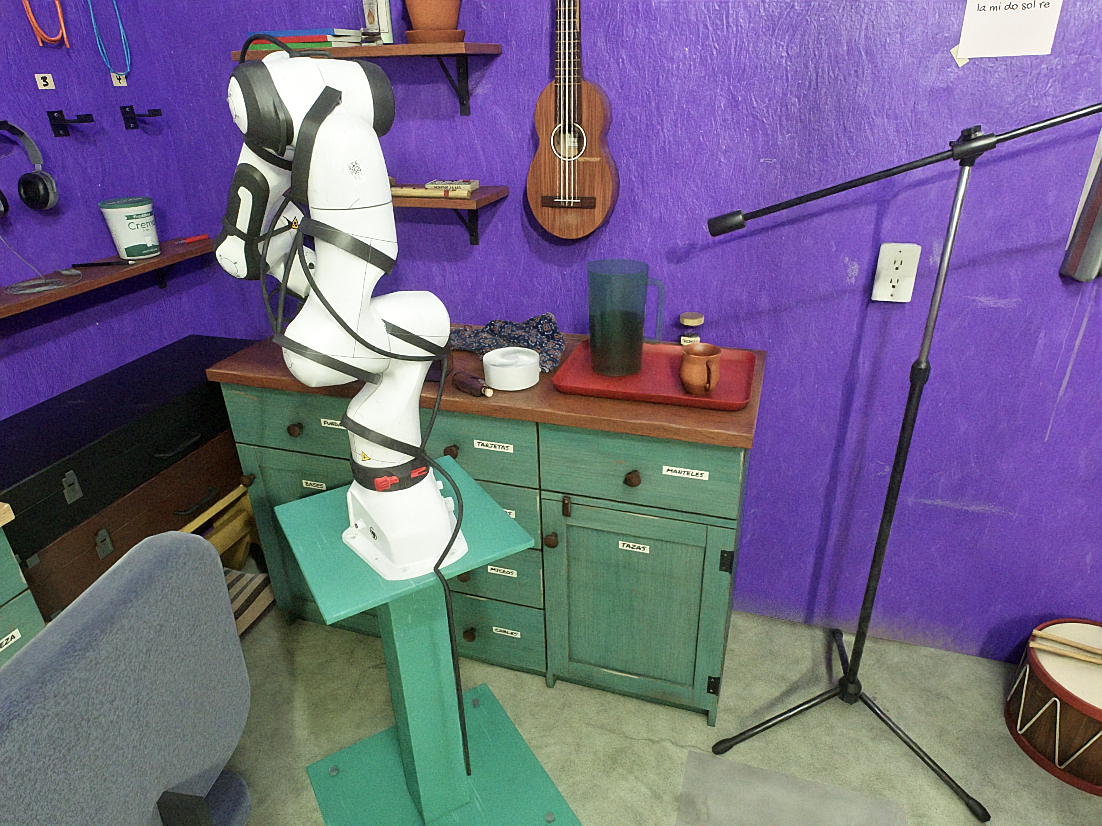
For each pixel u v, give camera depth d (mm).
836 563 1857
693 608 1523
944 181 1410
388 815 1477
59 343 1695
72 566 1423
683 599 1521
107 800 688
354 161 901
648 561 1506
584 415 1368
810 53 1387
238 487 1853
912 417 1288
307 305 977
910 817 1461
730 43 1422
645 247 1653
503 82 1592
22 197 1542
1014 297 1460
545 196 1563
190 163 1943
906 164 1108
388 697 1773
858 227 1494
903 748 1607
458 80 1616
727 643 1910
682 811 1484
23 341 1614
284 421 1649
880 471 1711
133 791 726
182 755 807
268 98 891
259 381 1592
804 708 1592
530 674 1829
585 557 1555
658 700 1730
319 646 1936
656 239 1637
